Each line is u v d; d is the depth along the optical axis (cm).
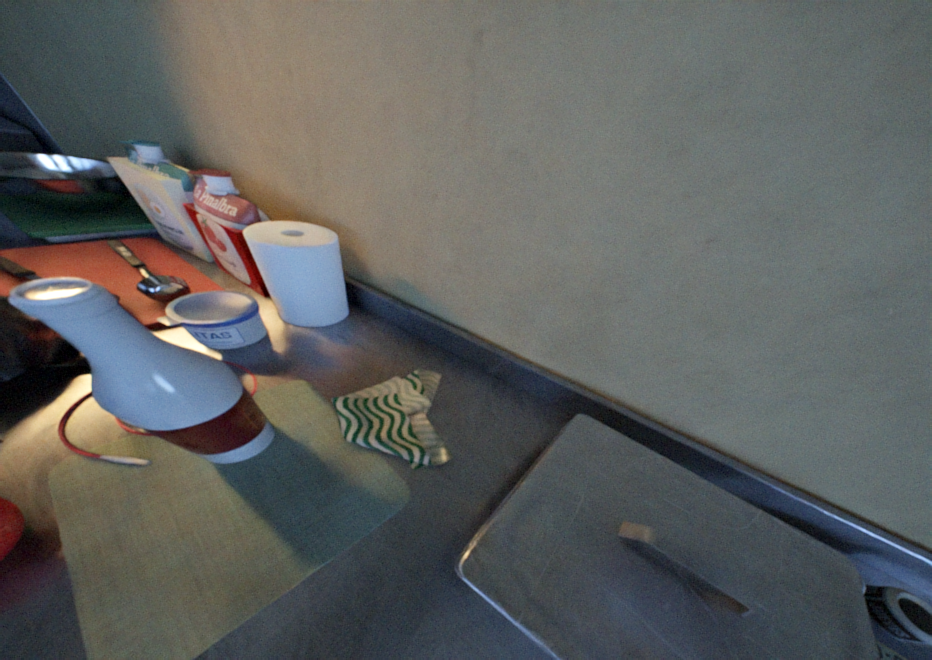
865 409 29.6
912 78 17.4
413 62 30.2
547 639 21.6
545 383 48.1
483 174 33.9
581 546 27.2
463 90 29.5
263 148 50.0
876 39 17.2
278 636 24.4
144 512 28.8
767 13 18.4
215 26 39.4
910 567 35.6
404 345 56.0
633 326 36.6
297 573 27.4
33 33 63.7
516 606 22.7
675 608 24.7
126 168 54.3
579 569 25.7
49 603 23.5
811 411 32.3
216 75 44.9
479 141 31.8
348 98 36.3
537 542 26.8
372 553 29.9
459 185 36.3
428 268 48.4
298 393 42.8
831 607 27.0
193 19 40.5
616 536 28.5
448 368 53.3
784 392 32.5
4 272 49.9
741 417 37.0
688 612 24.7
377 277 57.1
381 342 55.5
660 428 42.6
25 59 73.4
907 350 25.2
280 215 60.4
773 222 24.3
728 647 23.4
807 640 24.7
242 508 30.6
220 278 62.0
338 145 41.7
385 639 25.4
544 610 23.1
